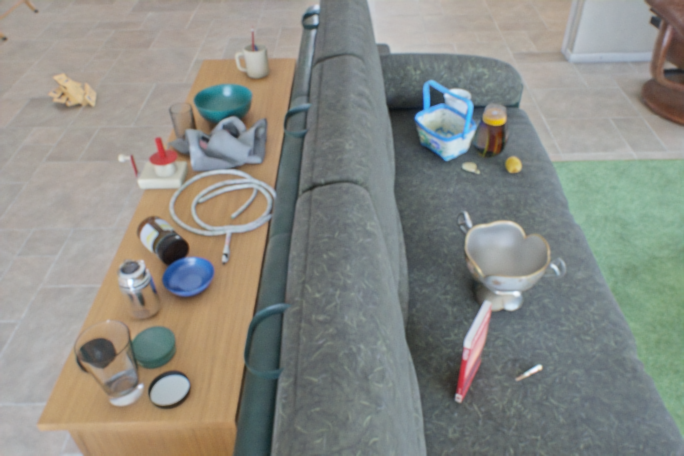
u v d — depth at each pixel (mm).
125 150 2842
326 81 1373
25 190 2604
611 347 1384
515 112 2247
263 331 924
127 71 3524
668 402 1703
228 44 3807
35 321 2012
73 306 2061
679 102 2983
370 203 1027
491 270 1504
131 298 1136
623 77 3311
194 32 3974
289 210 1156
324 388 720
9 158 2808
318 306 825
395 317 952
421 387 1304
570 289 1524
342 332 782
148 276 1150
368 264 892
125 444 1054
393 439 715
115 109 3162
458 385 1239
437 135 1919
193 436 1036
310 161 1126
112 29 4042
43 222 2428
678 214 2354
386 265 952
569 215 1770
